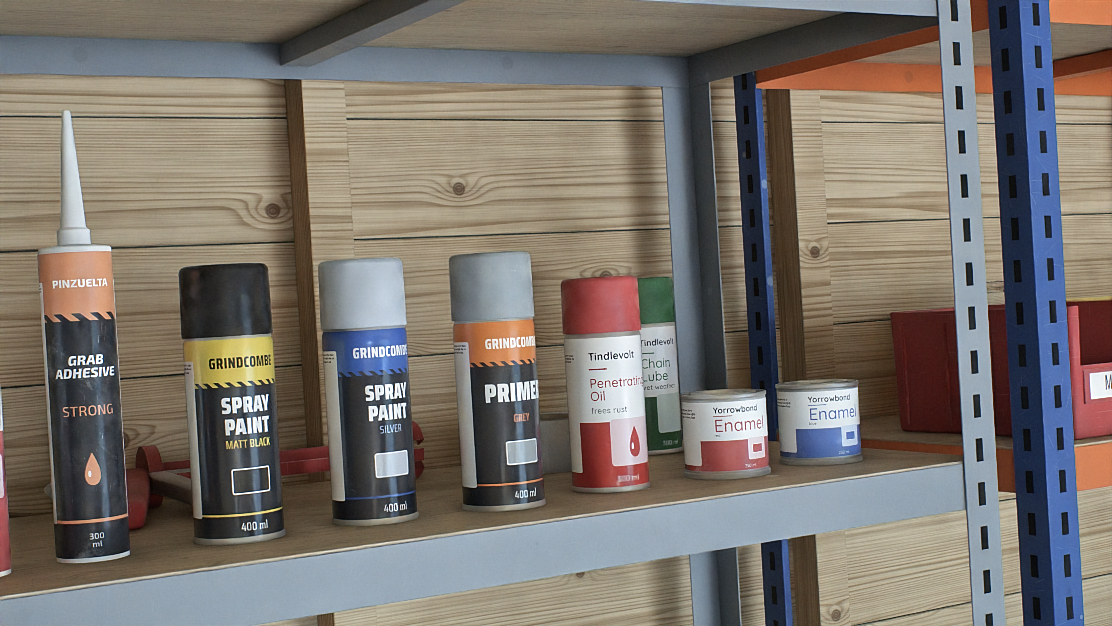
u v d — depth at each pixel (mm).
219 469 1121
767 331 1741
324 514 1258
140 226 1477
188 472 1365
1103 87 2068
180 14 1322
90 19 1320
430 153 1631
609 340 1286
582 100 1725
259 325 1133
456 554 1114
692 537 1217
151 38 1425
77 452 1076
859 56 1593
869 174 1931
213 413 1121
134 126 1476
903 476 1327
